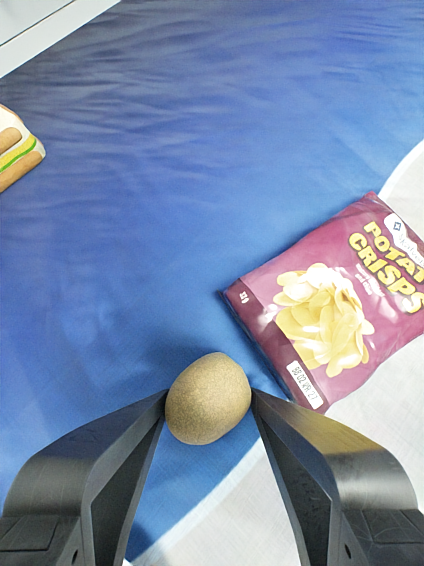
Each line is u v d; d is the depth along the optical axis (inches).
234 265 7.99
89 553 2.17
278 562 5.71
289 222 8.41
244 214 8.56
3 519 2.01
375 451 2.33
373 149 9.25
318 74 10.56
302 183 8.89
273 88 10.39
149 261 8.12
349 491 2.07
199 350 7.20
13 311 7.73
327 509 2.98
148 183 9.08
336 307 5.84
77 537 1.99
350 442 2.51
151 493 6.18
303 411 3.46
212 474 6.26
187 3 12.35
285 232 8.30
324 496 3.12
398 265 6.35
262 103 10.14
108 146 9.68
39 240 8.48
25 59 17.06
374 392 6.73
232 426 4.27
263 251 8.11
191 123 9.92
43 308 7.73
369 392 6.73
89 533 2.17
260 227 8.39
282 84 10.44
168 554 5.81
